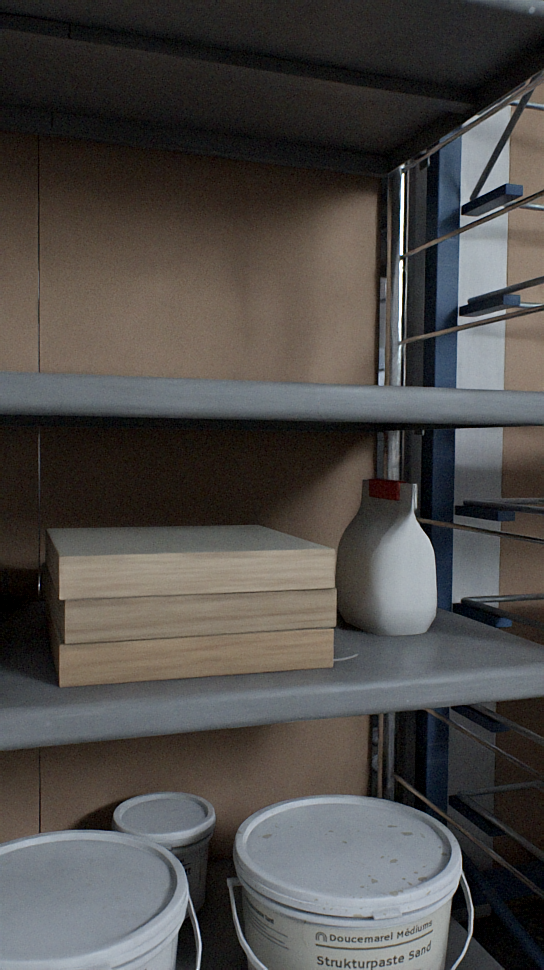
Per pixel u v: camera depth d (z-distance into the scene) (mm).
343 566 797
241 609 614
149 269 932
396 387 599
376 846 744
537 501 1018
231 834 995
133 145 900
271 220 974
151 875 689
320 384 581
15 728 525
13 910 635
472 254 1055
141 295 930
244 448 977
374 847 742
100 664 585
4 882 675
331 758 1031
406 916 657
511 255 1077
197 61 724
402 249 995
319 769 1027
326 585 633
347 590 787
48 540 711
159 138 907
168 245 937
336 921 650
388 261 1001
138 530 754
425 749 1008
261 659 620
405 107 849
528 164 1079
